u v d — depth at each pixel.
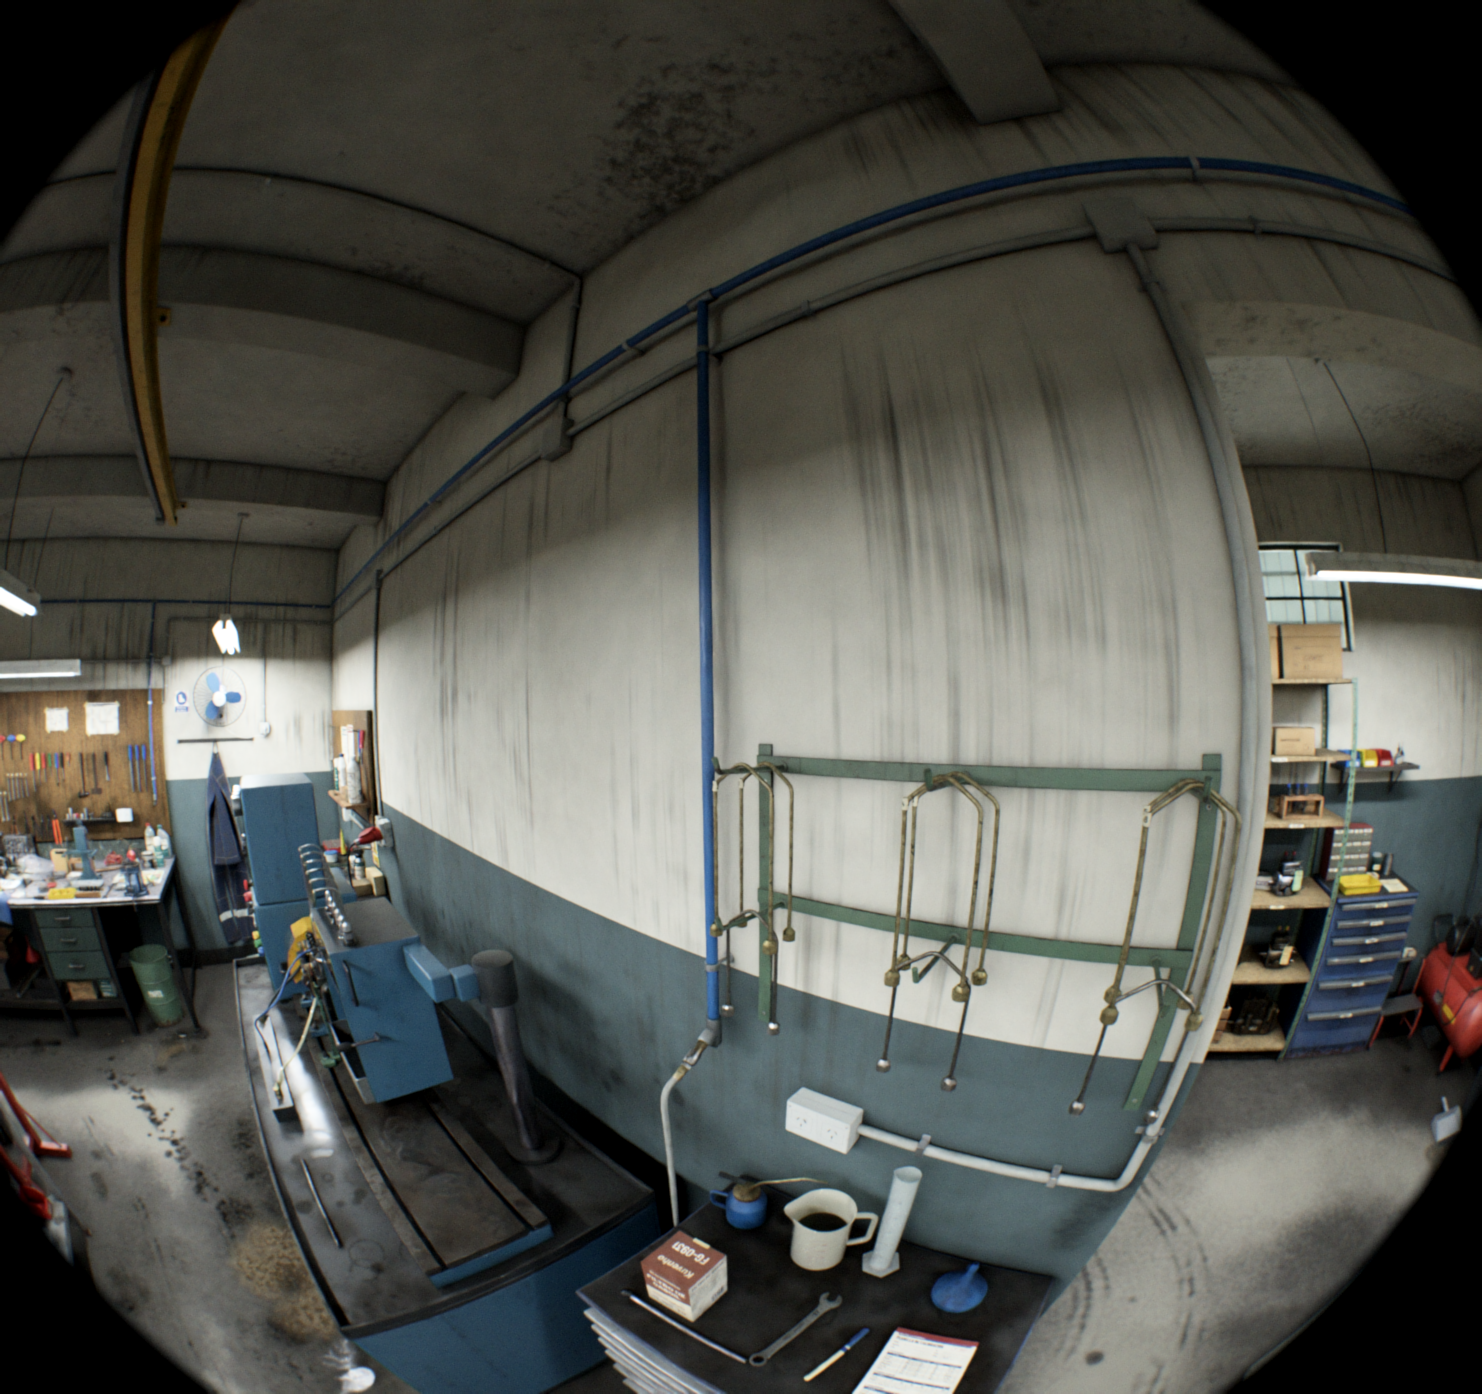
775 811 0.830
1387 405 0.601
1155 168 0.281
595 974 1.169
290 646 3.182
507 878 1.437
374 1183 0.655
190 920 2.373
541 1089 1.443
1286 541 1.623
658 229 1.008
